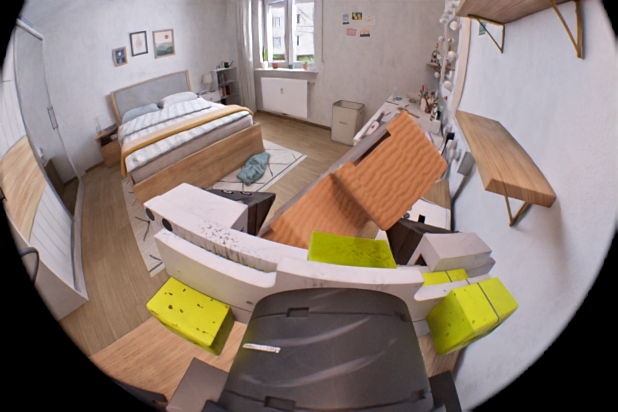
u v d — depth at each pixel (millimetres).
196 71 2962
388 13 1716
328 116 2738
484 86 426
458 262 57
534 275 62
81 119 1256
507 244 152
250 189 1604
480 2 208
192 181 1422
